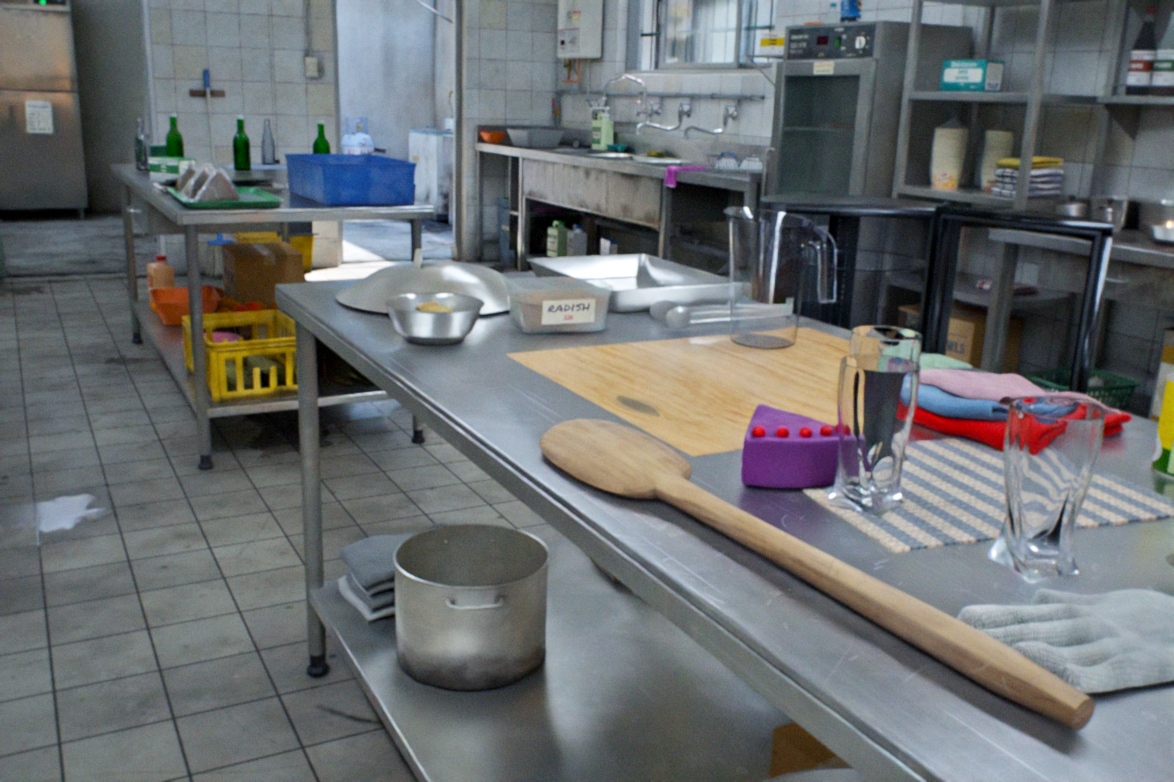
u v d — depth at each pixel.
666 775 1.638
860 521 0.984
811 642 0.768
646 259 2.290
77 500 3.159
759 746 1.719
